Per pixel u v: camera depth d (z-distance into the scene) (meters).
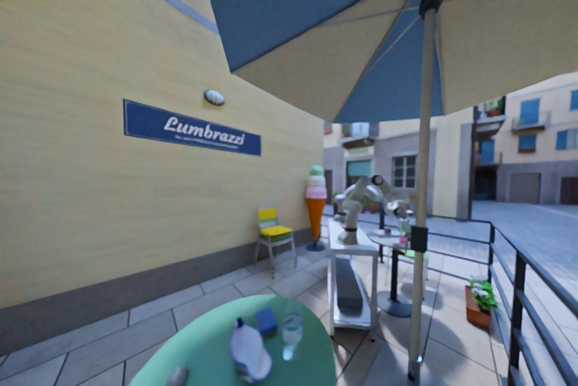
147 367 0.487
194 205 2.020
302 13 0.874
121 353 1.220
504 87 1.263
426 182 0.862
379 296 1.870
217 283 2.097
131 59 1.591
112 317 1.544
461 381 1.079
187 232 1.978
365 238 1.605
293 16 0.873
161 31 1.739
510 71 1.153
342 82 1.439
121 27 1.537
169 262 1.865
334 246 1.380
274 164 2.865
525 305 0.877
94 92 1.440
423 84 0.856
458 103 1.547
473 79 1.295
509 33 0.979
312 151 3.584
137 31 1.613
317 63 1.209
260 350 0.492
